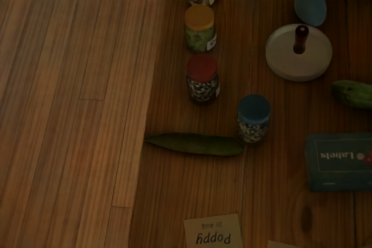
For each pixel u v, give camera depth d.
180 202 1.094
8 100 2.118
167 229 1.069
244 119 1.081
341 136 1.092
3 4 2.341
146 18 2.282
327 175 1.054
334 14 1.299
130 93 2.115
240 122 1.113
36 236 1.862
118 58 2.193
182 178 1.117
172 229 1.068
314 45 1.253
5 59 2.208
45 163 1.988
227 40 1.274
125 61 2.185
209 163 1.131
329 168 1.060
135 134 2.032
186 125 1.174
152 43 2.222
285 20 1.295
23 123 2.068
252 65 1.239
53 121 2.068
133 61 2.183
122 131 2.039
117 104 2.094
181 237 1.060
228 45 1.267
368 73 1.219
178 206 1.090
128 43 2.225
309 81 1.215
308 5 1.245
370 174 1.052
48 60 2.199
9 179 1.964
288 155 1.133
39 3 2.338
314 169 1.061
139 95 2.110
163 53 1.262
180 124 1.175
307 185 1.101
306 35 1.181
